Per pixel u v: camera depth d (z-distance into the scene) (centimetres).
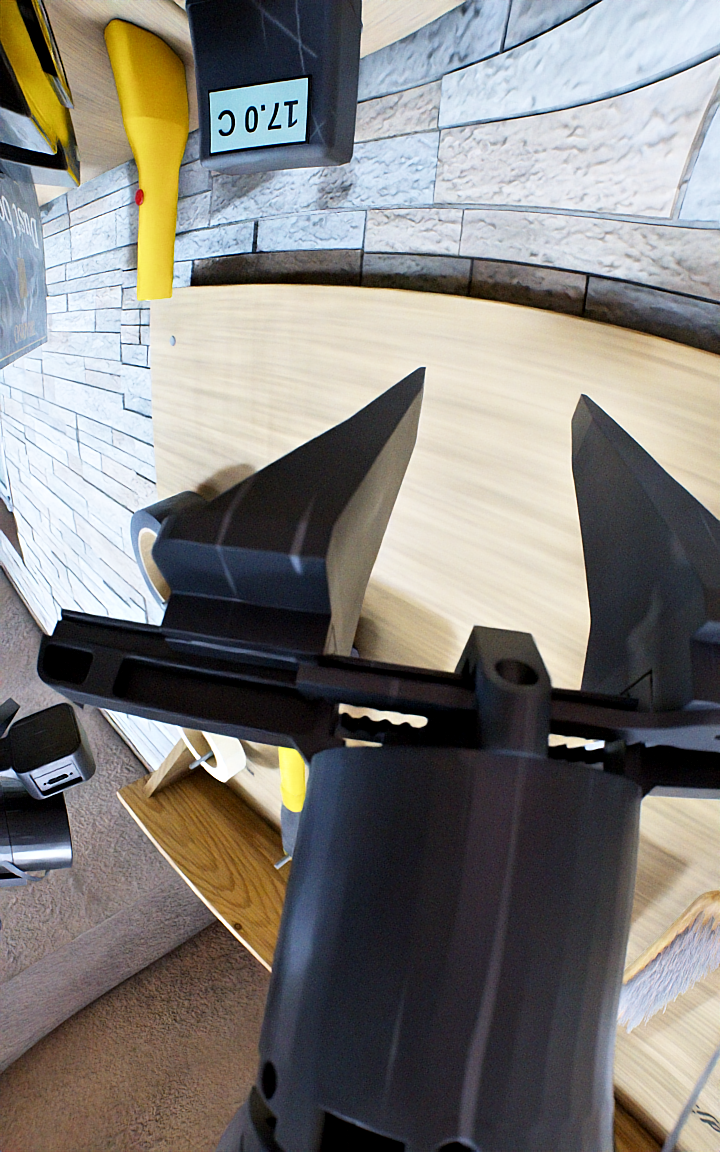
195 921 110.6
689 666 7.8
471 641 9.3
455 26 22.2
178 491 52.9
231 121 18.6
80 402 74.1
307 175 32.4
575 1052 5.4
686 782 9.3
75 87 29.7
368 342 30.7
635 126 19.1
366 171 29.3
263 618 9.4
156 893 95.8
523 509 28.2
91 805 107.8
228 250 40.7
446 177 26.0
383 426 10.6
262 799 66.4
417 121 25.4
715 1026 29.7
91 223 55.4
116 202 49.9
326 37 16.2
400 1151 5.5
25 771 26.3
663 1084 35.5
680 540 8.5
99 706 10.4
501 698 7.1
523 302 27.0
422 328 27.9
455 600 33.7
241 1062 88.3
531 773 6.7
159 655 10.0
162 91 25.0
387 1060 5.3
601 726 8.2
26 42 14.1
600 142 20.1
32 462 105.5
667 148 18.7
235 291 36.7
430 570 34.2
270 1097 6.0
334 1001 6.0
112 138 36.7
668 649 8.6
